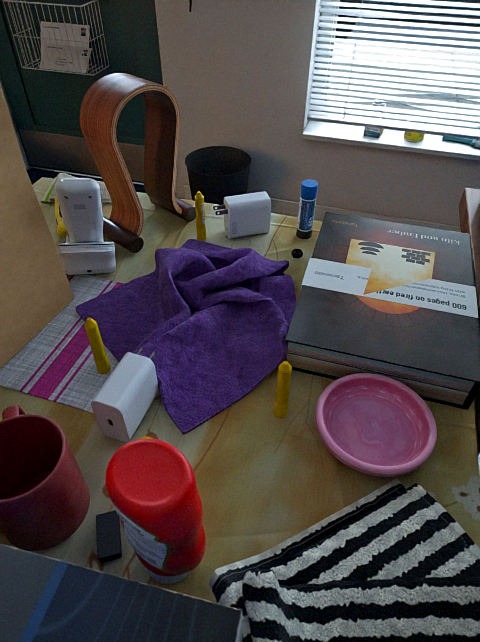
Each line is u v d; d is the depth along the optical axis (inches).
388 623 14.09
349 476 18.85
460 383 20.40
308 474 18.90
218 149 81.48
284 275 27.78
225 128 80.24
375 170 77.95
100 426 19.64
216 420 20.71
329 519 17.42
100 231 26.23
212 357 23.01
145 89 24.81
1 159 19.70
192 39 72.17
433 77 64.70
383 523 16.70
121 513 12.67
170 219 32.33
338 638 13.82
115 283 27.32
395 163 76.27
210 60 73.50
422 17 60.65
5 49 83.73
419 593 14.61
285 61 70.63
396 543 16.08
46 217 32.42
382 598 14.57
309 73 71.14
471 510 17.77
